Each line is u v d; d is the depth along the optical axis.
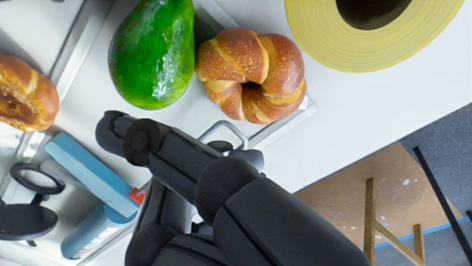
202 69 0.249
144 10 0.210
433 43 0.245
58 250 0.657
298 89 0.257
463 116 1.163
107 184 0.388
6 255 0.719
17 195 0.505
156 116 0.339
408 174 1.427
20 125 0.328
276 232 0.052
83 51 0.287
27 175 0.458
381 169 1.425
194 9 0.246
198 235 0.062
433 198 1.530
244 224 0.054
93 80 0.313
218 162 0.067
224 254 0.055
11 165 0.440
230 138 0.350
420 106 0.288
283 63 0.231
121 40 0.213
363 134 0.321
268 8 0.241
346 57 0.143
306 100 0.296
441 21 0.126
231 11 0.246
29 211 0.452
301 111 0.306
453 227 1.001
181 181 0.068
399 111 0.295
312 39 0.139
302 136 0.334
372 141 0.327
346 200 1.628
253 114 0.278
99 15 0.259
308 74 0.278
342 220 1.770
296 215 0.055
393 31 0.132
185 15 0.218
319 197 1.638
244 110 0.279
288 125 0.321
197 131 0.348
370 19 0.142
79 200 0.493
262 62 0.233
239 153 0.109
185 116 0.334
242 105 0.278
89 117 0.353
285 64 0.232
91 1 0.251
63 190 0.462
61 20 0.269
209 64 0.242
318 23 0.133
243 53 0.228
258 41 0.231
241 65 0.235
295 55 0.233
